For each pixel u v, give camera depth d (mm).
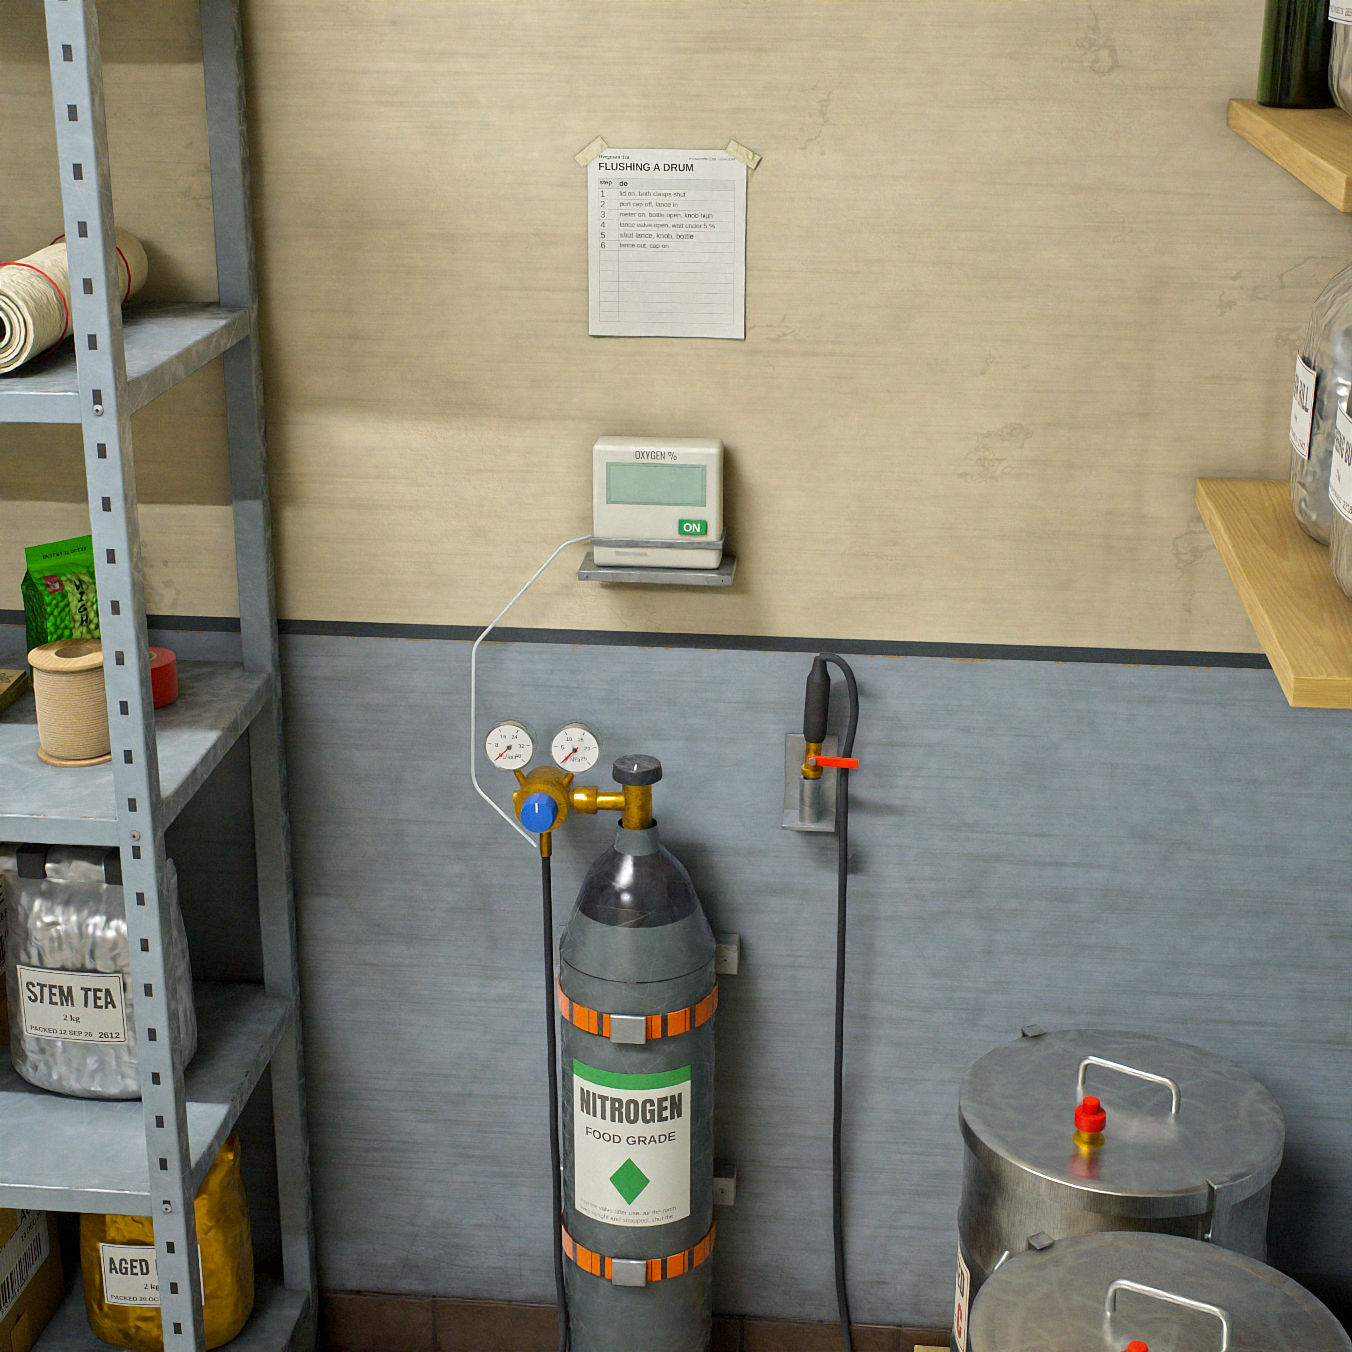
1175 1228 2276
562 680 2554
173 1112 2237
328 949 2704
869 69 2292
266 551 2492
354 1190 2817
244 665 2536
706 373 2417
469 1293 2852
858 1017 2662
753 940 2642
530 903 2655
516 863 2639
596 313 2404
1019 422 2401
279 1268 2869
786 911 2625
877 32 2279
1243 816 2527
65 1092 2443
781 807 2580
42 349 2083
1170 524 2422
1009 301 2358
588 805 2461
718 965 2625
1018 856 2571
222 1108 2433
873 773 2555
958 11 2264
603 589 2513
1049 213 2323
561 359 2428
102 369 1981
